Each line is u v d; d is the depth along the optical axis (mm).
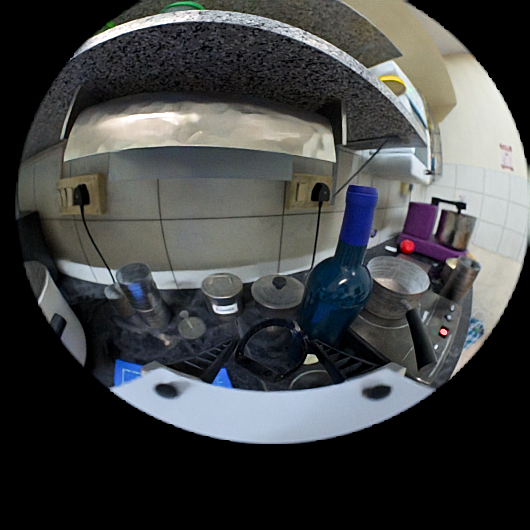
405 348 91
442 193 744
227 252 354
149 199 256
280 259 423
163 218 277
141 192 245
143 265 207
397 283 270
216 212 324
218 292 232
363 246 114
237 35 57
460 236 304
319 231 460
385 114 163
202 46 64
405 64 365
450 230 360
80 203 137
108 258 219
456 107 384
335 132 177
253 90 157
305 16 128
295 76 122
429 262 415
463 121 380
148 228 265
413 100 290
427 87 449
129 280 183
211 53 76
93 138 56
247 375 119
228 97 108
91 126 52
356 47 211
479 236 373
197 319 232
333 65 91
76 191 127
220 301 223
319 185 369
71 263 141
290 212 401
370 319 188
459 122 425
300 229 427
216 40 59
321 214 448
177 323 205
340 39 196
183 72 97
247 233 365
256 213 363
